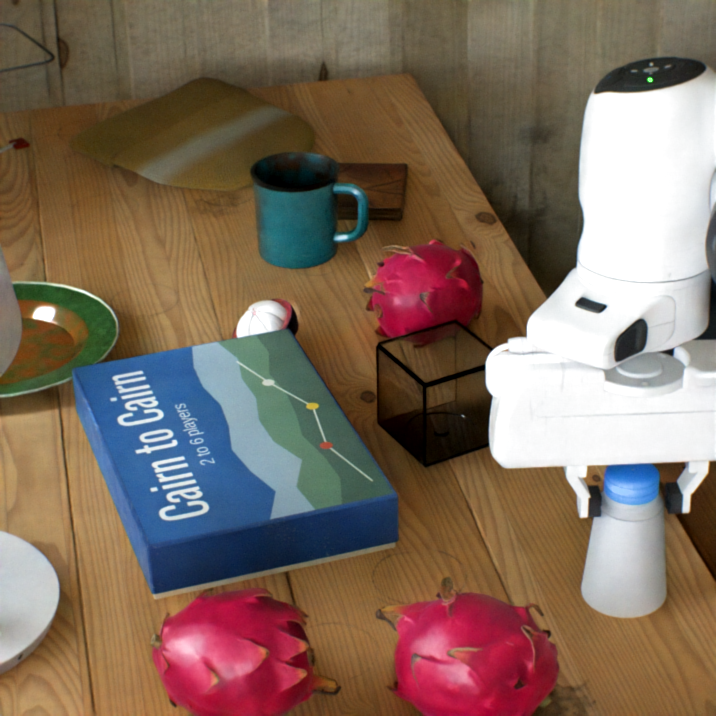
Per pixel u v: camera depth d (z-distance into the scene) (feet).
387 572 4.462
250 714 3.845
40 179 6.478
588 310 3.837
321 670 4.149
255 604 3.884
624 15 7.638
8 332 3.881
